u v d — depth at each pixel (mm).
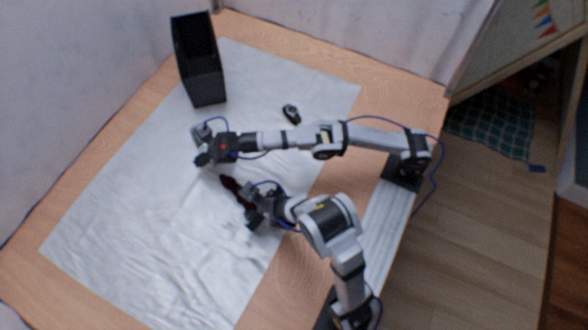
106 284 938
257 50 1397
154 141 1174
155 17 1213
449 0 1055
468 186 2068
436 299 1743
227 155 882
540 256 1857
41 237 997
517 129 2288
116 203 1059
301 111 1248
